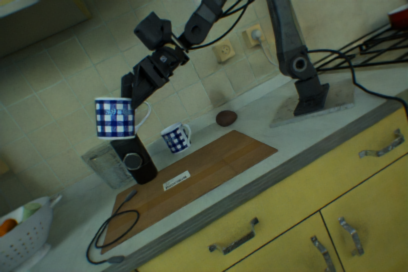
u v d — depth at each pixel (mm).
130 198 688
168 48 626
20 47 842
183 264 525
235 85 1081
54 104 921
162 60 608
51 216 636
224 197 487
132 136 567
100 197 846
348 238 629
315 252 610
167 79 591
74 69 916
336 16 1059
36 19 708
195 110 1057
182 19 978
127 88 623
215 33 1020
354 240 588
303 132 589
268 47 1088
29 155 931
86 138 970
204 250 531
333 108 609
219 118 896
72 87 925
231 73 1067
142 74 567
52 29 827
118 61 948
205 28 621
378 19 1113
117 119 535
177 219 493
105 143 990
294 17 990
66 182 982
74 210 846
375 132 589
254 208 543
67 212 861
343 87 705
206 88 1052
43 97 908
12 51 842
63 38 890
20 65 872
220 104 1080
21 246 551
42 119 920
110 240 530
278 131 663
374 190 622
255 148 619
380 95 564
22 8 619
